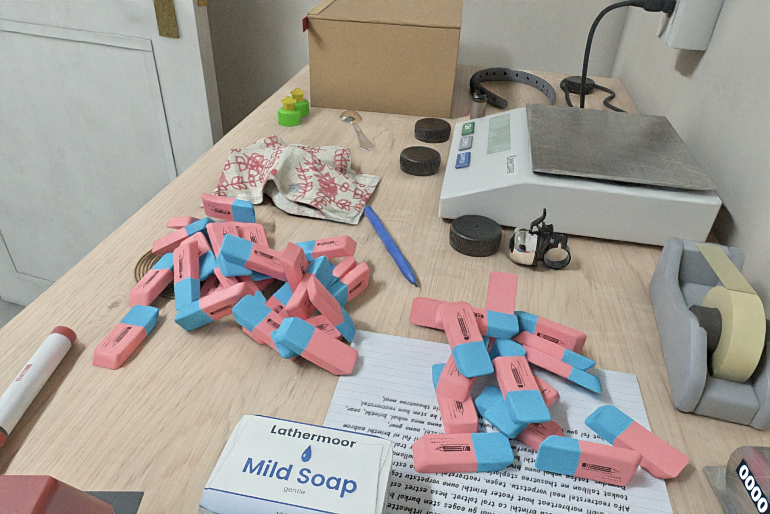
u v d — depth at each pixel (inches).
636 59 37.37
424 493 12.22
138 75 44.63
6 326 16.26
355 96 32.60
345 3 33.87
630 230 20.86
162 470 12.51
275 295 16.89
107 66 45.18
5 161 55.72
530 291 18.70
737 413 14.01
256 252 17.09
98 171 52.05
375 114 32.69
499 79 39.42
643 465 12.89
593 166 20.94
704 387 14.16
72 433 13.25
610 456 12.19
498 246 20.54
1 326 66.76
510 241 19.75
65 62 46.40
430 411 14.15
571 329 15.87
